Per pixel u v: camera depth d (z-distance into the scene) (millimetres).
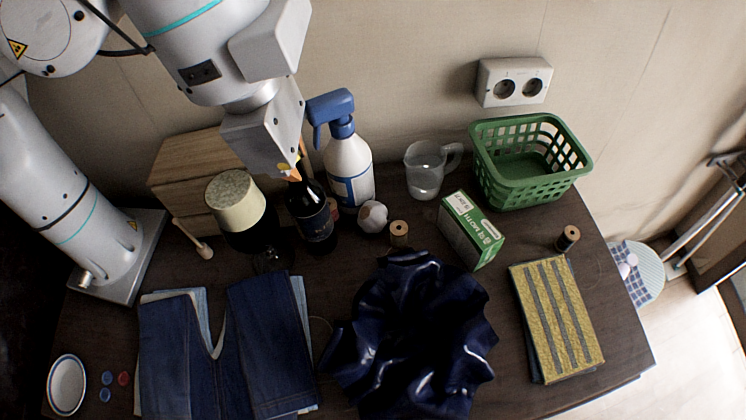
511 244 470
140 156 517
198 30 168
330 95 383
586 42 434
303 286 451
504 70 432
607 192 816
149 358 371
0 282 334
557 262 427
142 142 494
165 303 416
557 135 503
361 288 414
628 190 829
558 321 373
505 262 453
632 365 323
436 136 576
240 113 254
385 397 334
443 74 473
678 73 481
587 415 855
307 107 374
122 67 380
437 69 465
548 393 328
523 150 555
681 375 836
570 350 346
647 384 862
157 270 486
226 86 207
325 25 394
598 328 368
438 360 345
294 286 452
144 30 163
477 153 504
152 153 517
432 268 411
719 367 790
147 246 498
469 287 364
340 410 346
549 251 455
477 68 469
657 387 841
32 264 420
